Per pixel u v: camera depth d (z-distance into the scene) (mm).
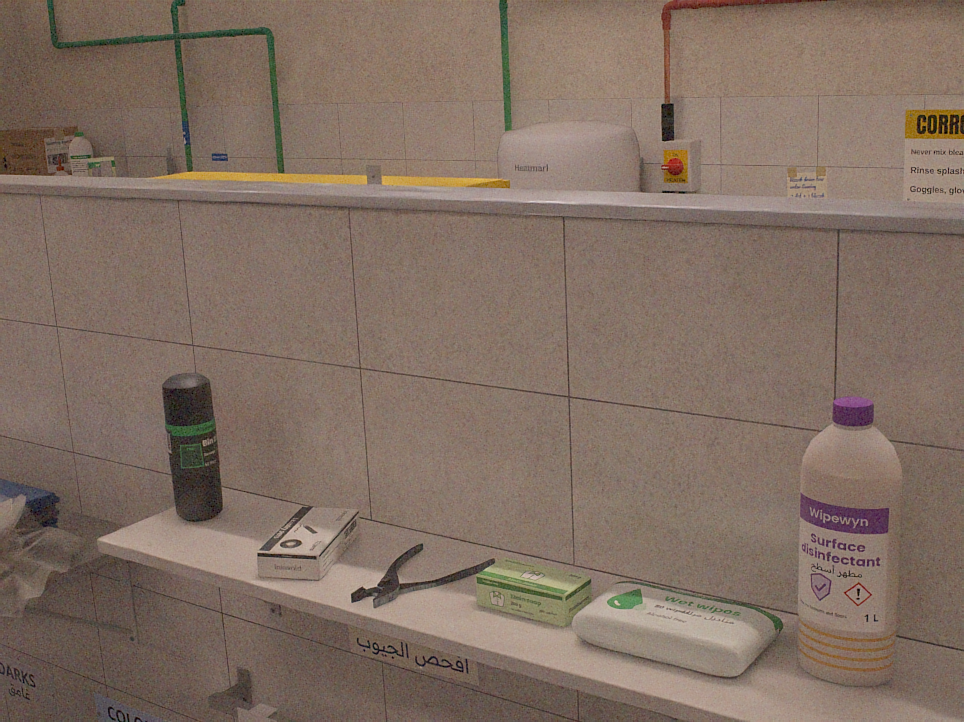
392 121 4446
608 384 1358
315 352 1598
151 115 5148
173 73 5020
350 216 1513
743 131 3711
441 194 1447
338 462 1619
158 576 1895
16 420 2017
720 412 1289
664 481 1346
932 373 1154
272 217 1587
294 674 1766
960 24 3296
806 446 1242
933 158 3412
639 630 1204
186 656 1901
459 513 1522
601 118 3971
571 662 1215
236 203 1618
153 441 1827
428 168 4403
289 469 1675
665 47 3728
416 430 1531
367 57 4445
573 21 3948
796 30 3551
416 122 4387
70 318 1873
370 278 1517
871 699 1118
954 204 1178
